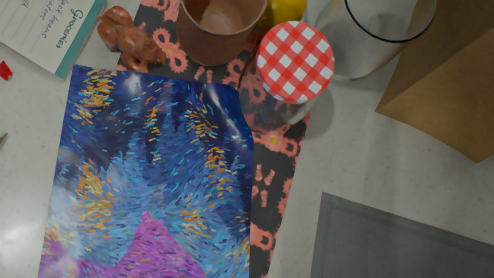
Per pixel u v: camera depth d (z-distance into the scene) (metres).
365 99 0.514
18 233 0.483
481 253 0.470
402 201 0.485
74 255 0.476
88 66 0.531
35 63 0.526
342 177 0.492
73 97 0.520
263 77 0.415
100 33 0.515
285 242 0.476
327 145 0.501
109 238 0.479
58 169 0.499
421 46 0.495
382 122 0.507
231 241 0.475
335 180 0.492
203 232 0.478
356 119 0.508
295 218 0.482
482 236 0.475
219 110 0.511
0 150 0.507
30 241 0.481
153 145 0.503
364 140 0.502
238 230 0.478
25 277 0.472
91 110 0.515
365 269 0.468
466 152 0.492
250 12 0.480
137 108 0.514
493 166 0.493
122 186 0.492
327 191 0.489
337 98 0.515
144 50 0.499
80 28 0.534
